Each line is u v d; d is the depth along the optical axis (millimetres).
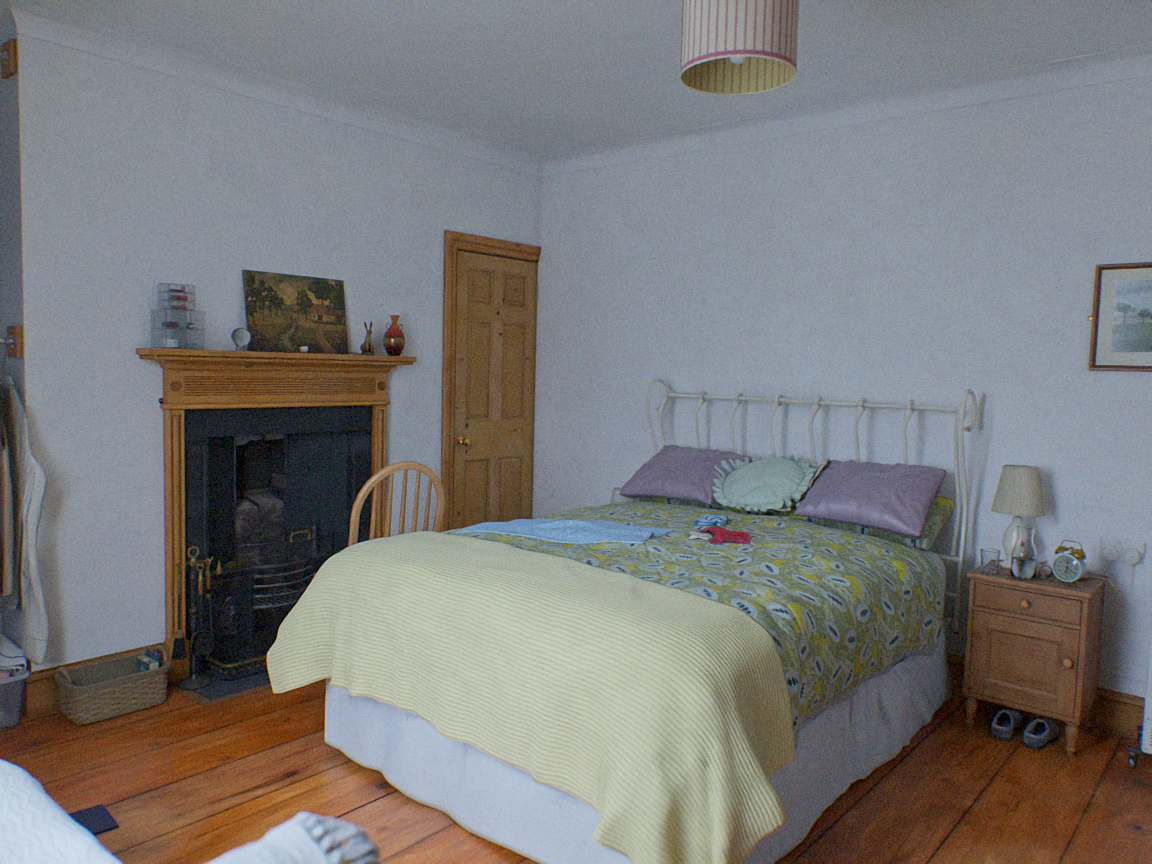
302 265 4002
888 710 2956
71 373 3280
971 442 3650
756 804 1981
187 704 3386
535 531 3198
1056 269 3417
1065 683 3111
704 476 4001
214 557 3842
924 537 3423
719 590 2436
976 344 3621
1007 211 3524
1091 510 3371
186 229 3578
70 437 3293
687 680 2006
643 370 4745
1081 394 3378
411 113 4244
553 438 5199
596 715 2110
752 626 2222
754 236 4273
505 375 5084
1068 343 3400
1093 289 3337
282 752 2995
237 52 3458
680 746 1970
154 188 3468
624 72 3573
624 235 4793
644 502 4089
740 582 2563
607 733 2067
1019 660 3210
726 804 1939
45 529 3248
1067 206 3384
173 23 3174
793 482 3770
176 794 2689
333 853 1119
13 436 3153
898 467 3634
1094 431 3354
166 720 3233
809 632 2411
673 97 3885
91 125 3275
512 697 2282
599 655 2134
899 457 3850
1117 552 3297
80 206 3265
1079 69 3318
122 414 3433
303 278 3999
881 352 3884
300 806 2636
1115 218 3281
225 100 3668
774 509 3752
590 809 2230
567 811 2276
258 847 1085
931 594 3163
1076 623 3080
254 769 2866
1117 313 3283
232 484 4003
